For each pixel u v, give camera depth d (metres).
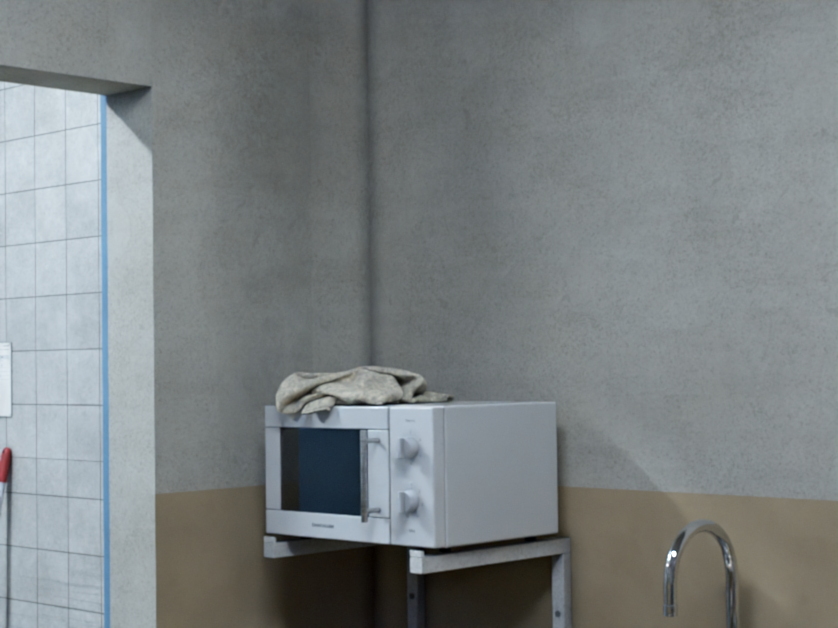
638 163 3.134
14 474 4.610
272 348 3.418
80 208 4.403
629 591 3.136
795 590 2.888
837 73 2.843
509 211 3.356
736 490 2.974
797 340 2.891
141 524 3.216
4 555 4.640
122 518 3.259
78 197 4.410
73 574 4.406
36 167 4.551
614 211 3.172
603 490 3.182
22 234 4.596
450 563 2.979
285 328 3.446
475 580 3.409
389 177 3.597
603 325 3.187
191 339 3.263
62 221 4.461
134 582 3.229
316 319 3.512
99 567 4.325
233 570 3.325
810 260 2.875
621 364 3.156
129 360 3.249
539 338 3.297
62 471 4.447
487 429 3.042
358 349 3.601
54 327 4.482
